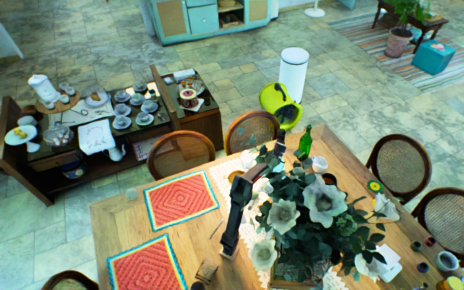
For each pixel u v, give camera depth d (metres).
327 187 0.772
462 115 3.286
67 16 4.703
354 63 3.975
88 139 2.175
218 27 4.270
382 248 1.288
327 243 0.880
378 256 0.767
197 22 4.055
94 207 1.492
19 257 2.084
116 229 1.413
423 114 3.280
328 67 3.890
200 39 4.313
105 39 4.235
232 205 1.143
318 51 4.169
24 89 3.394
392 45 3.954
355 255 0.894
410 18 3.709
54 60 3.825
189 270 1.292
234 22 4.374
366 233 0.797
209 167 1.688
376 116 3.237
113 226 1.424
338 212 0.746
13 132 1.983
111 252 1.336
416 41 4.140
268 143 1.831
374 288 1.260
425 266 1.317
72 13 4.783
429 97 3.499
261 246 0.846
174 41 4.160
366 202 1.555
